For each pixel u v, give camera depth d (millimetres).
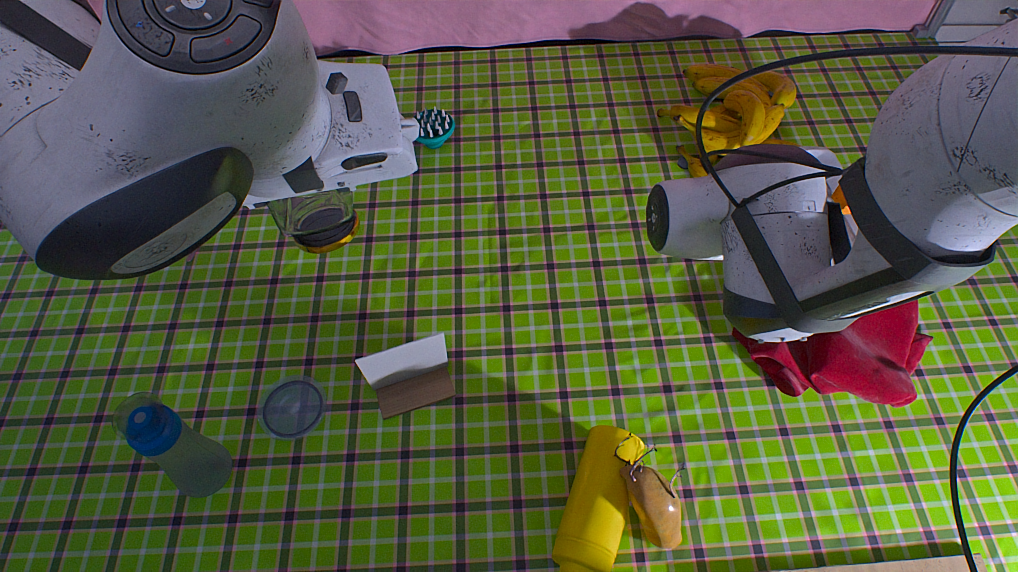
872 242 438
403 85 1243
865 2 1264
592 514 729
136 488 823
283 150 380
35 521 801
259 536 788
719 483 813
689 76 1193
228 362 922
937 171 373
